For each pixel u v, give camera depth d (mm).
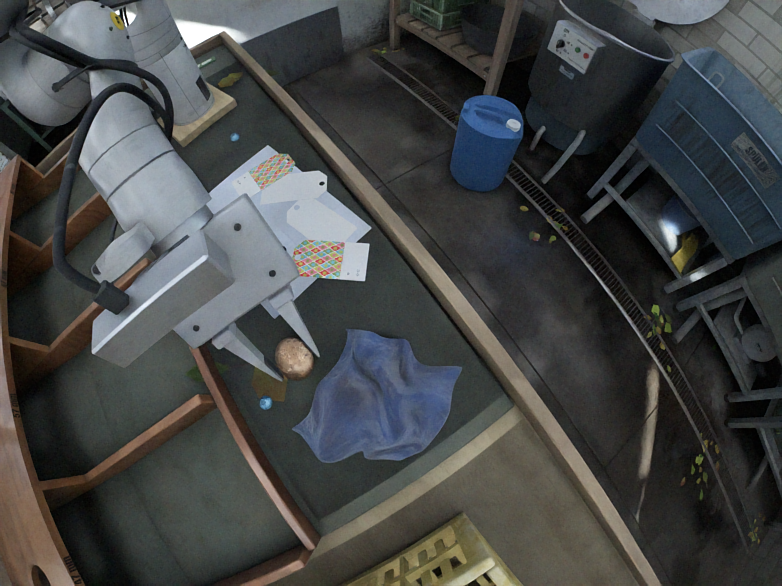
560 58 981
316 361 351
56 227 92
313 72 1777
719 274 1304
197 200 209
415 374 333
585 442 1104
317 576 282
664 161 910
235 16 1149
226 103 467
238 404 337
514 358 1216
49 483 199
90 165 155
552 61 1030
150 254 399
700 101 626
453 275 1325
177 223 198
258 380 344
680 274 1134
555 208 1420
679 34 788
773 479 896
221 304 256
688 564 841
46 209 432
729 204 730
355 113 1630
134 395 339
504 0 1459
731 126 572
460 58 1441
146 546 271
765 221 611
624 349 1207
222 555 280
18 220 408
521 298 1289
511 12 979
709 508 924
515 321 1260
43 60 100
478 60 1381
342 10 1496
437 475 318
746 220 687
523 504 303
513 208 1421
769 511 836
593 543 280
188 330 253
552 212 1413
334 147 409
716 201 779
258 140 455
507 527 296
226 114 481
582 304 1274
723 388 1112
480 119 1115
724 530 864
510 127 1122
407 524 302
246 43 1326
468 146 1202
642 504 989
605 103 1005
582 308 1269
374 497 306
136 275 339
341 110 1642
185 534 286
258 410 335
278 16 1284
